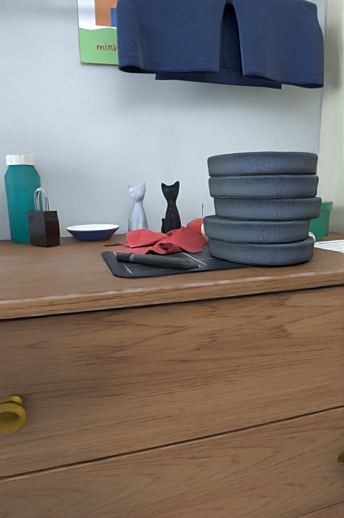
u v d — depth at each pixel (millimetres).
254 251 413
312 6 684
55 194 705
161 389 387
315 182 414
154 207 767
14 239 641
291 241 413
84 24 646
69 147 693
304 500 494
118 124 709
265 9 656
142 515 419
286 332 417
